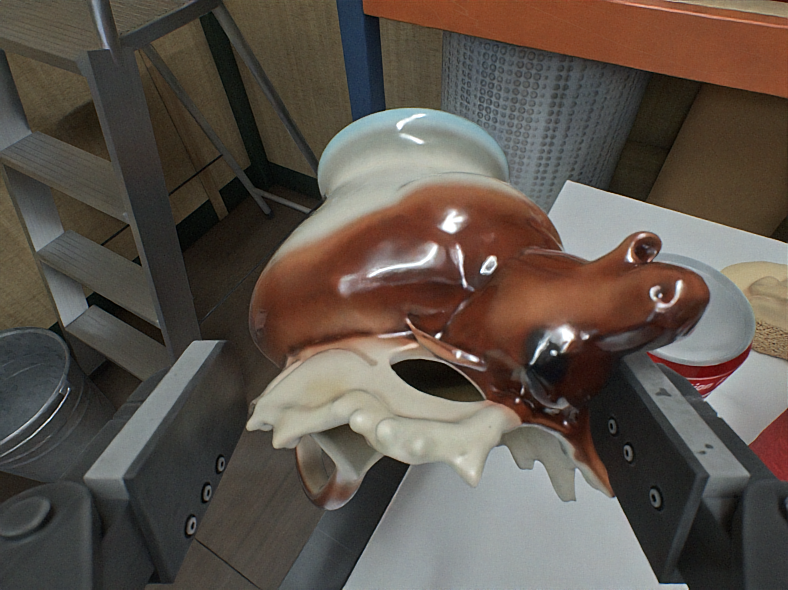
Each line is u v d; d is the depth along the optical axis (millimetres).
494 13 435
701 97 508
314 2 1046
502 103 559
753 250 375
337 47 1100
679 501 63
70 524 53
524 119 563
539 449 121
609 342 71
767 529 51
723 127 482
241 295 1335
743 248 377
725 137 484
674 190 565
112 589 58
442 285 87
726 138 484
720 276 212
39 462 928
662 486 67
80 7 665
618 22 390
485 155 127
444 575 244
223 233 1498
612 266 74
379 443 70
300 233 103
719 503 60
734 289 208
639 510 74
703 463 61
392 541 255
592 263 77
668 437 65
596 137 584
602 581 240
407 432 70
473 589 240
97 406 1021
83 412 968
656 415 69
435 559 249
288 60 1207
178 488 71
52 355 1031
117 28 615
